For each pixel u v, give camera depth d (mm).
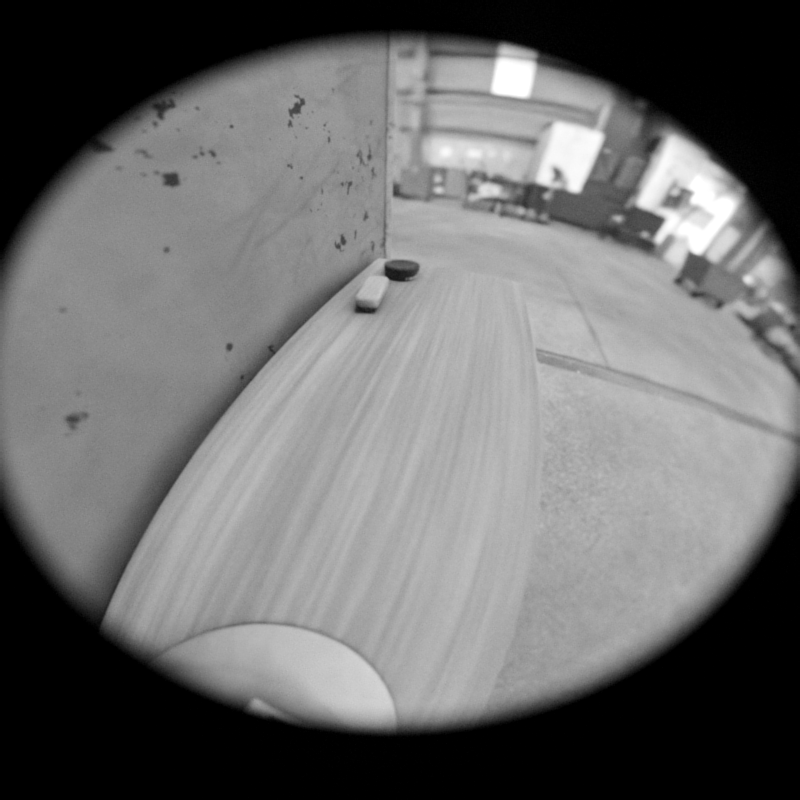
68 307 78
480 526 166
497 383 268
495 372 279
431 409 242
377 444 215
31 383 65
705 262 1553
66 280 71
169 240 124
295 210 233
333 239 340
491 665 87
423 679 82
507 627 108
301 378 264
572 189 3318
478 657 93
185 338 175
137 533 141
